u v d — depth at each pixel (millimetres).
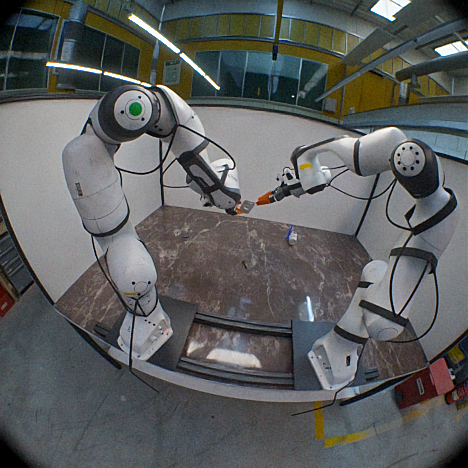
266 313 734
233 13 3708
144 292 343
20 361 551
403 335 578
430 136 1471
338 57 4172
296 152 571
